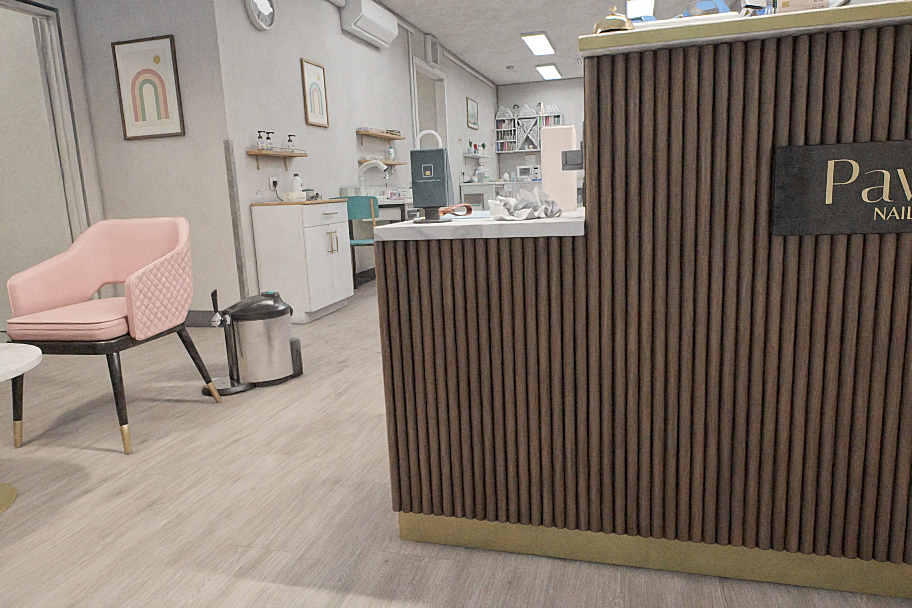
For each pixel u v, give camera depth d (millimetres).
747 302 1179
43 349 2088
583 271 1254
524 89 11440
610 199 1216
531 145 11581
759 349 1188
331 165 5172
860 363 1147
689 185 1169
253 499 1742
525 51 8778
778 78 1102
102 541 1562
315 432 2212
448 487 1427
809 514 1219
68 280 2405
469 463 1402
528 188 11177
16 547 1554
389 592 1309
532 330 1304
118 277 2532
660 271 1212
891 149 1064
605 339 1265
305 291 4063
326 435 2180
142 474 1938
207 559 1462
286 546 1500
